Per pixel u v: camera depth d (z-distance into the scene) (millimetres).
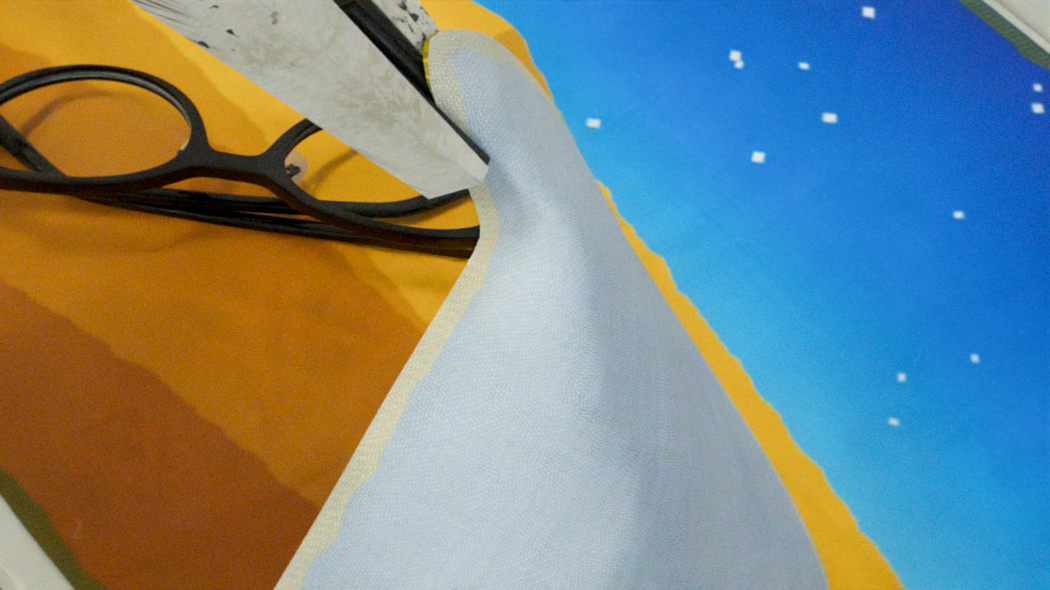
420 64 358
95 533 520
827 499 530
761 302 560
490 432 389
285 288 560
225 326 553
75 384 543
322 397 542
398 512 397
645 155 585
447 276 563
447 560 400
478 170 362
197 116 566
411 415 391
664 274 565
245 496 527
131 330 552
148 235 568
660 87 598
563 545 400
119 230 568
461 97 359
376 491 396
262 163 556
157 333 551
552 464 391
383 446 393
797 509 507
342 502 398
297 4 339
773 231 573
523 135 369
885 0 617
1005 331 557
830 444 538
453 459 392
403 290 560
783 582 471
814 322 558
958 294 563
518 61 383
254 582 514
